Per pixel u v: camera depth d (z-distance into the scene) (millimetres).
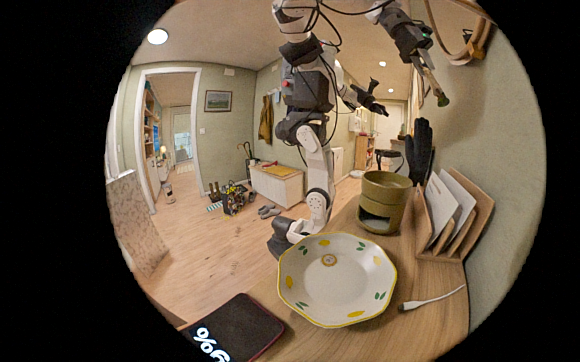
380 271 133
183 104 2881
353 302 99
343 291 116
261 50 1304
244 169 2267
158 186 1186
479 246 89
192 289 312
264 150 2186
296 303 87
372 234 231
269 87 1856
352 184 2583
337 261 166
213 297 359
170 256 422
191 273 431
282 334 53
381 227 241
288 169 1723
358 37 1093
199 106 1283
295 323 72
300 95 564
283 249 829
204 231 933
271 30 911
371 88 630
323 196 673
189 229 857
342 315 77
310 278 135
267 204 1711
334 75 506
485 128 126
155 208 763
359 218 258
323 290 118
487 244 71
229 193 1310
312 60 448
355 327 67
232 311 59
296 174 1631
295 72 521
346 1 151
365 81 2612
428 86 579
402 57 233
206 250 725
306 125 640
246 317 59
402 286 112
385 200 204
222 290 450
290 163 1883
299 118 634
